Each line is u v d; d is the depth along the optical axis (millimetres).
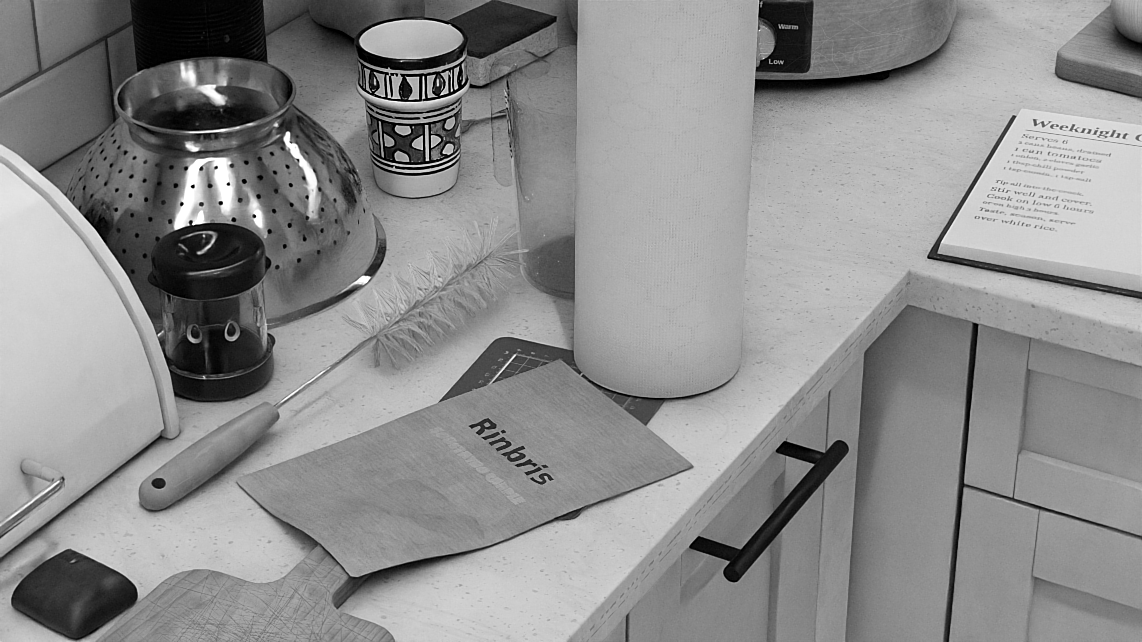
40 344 1436
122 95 1687
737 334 1580
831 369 1626
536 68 2014
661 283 1524
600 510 1462
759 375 1595
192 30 1802
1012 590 1835
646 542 1433
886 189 1824
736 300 1563
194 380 1558
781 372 1598
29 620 1370
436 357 1616
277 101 1710
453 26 1801
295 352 1622
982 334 1747
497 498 1467
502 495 1470
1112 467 1751
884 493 1855
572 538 1437
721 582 1653
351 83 1989
